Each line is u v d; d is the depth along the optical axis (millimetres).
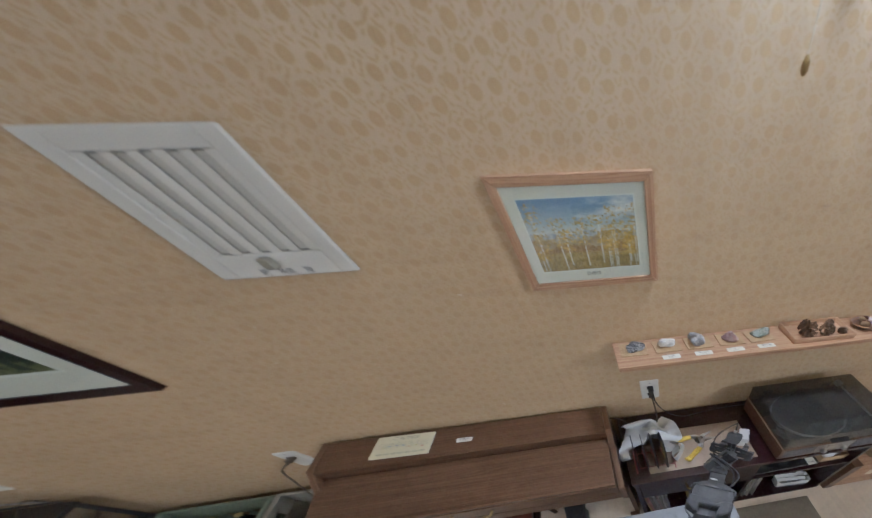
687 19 426
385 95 435
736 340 920
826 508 1753
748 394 1355
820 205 685
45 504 1038
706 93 494
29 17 340
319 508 956
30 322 598
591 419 1149
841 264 837
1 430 801
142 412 834
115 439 901
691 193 616
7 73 367
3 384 683
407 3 376
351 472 1023
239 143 449
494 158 515
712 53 458
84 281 558
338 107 436
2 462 897
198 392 812
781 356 1154
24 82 374
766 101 516
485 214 582
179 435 934
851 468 1515
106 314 611
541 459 1078
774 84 500
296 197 511
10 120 396
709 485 704
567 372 1011
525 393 1065
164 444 956
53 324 609
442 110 457
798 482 1680
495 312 768
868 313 1033
